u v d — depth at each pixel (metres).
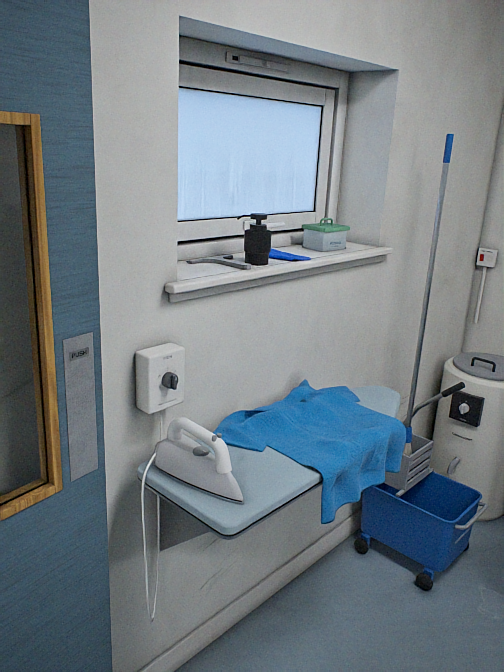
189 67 1.653
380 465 1.734
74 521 1.315
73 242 1.145
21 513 1.189
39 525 1.235
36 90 1.013
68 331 1.183
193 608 1.938
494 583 2.397
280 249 2.069
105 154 1.287
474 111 2.536
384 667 1.981
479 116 2.584
